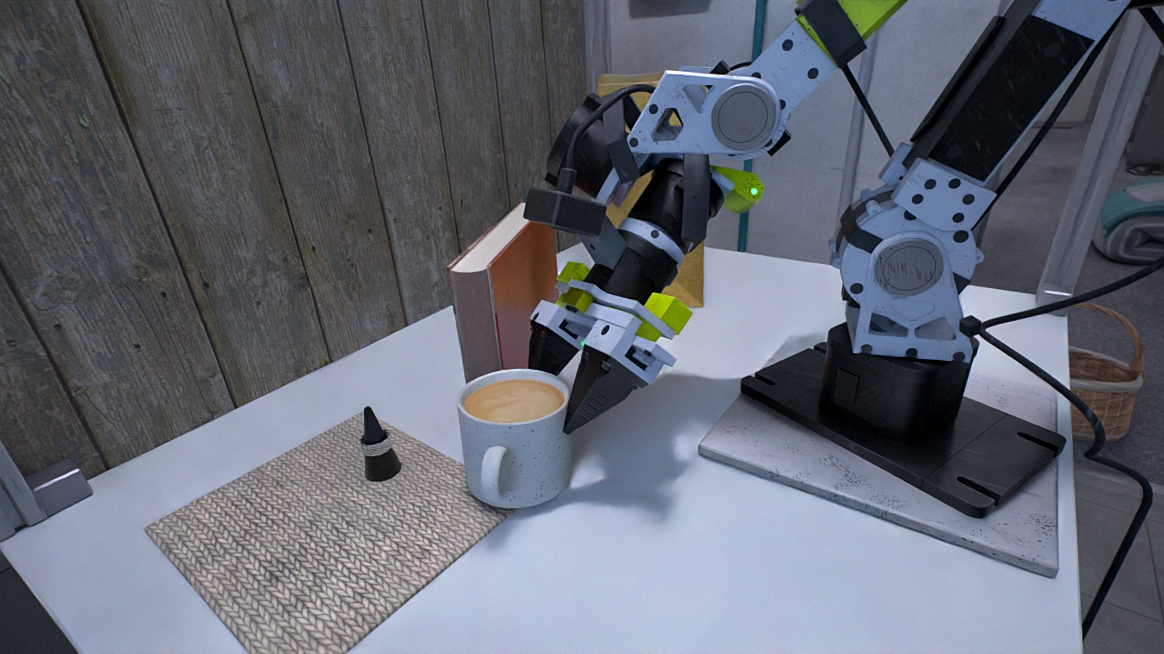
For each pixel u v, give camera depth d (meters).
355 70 0.607
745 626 0.341
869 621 0.340
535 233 0.594
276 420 0.560
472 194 0.778
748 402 0.527
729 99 0.387
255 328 0.581
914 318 0.419
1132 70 0.586
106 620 0.369
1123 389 1.570
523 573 0.383
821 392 0.497
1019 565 0.366
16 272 0.431
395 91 0.650
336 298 0.647
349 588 0.376
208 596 0.377
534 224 0.589
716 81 0.387
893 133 1.460
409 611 0.362
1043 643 0.324
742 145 0.397
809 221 1.661
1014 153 5.133
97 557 0.417
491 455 0.383
